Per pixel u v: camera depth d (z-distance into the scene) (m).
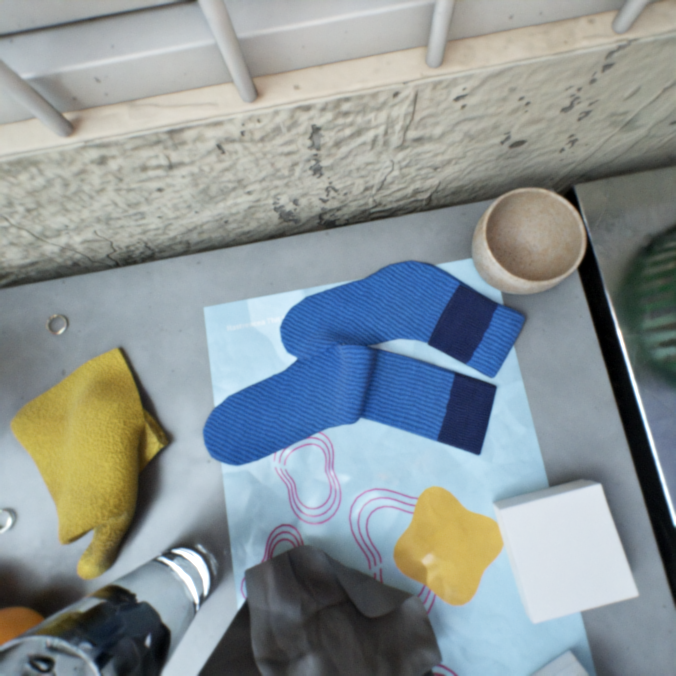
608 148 0.359
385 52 0.240
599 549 0.303
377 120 0.265
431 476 0.341
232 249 0.384
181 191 0.305
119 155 0.254
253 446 0.346
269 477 0.346
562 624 0.318
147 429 0.347
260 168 0.294
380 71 0.240
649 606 0.319
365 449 0.347
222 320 0.371
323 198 0.355
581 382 0.350
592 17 0.241
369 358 0.332
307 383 0.354
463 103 0.264
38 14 0.207
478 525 0.333
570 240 0.325
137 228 0.349
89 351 0.371
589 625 0.318
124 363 0.363
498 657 0.316
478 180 0.374
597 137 0.337
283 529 0.338
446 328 0.353
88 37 0.216
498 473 0.339
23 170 0.252
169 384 0.363
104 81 0.225
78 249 0.367
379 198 0.374
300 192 0.338
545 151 0.344
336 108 0.247
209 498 0.345
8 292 0.384
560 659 0.310
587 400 0.348
